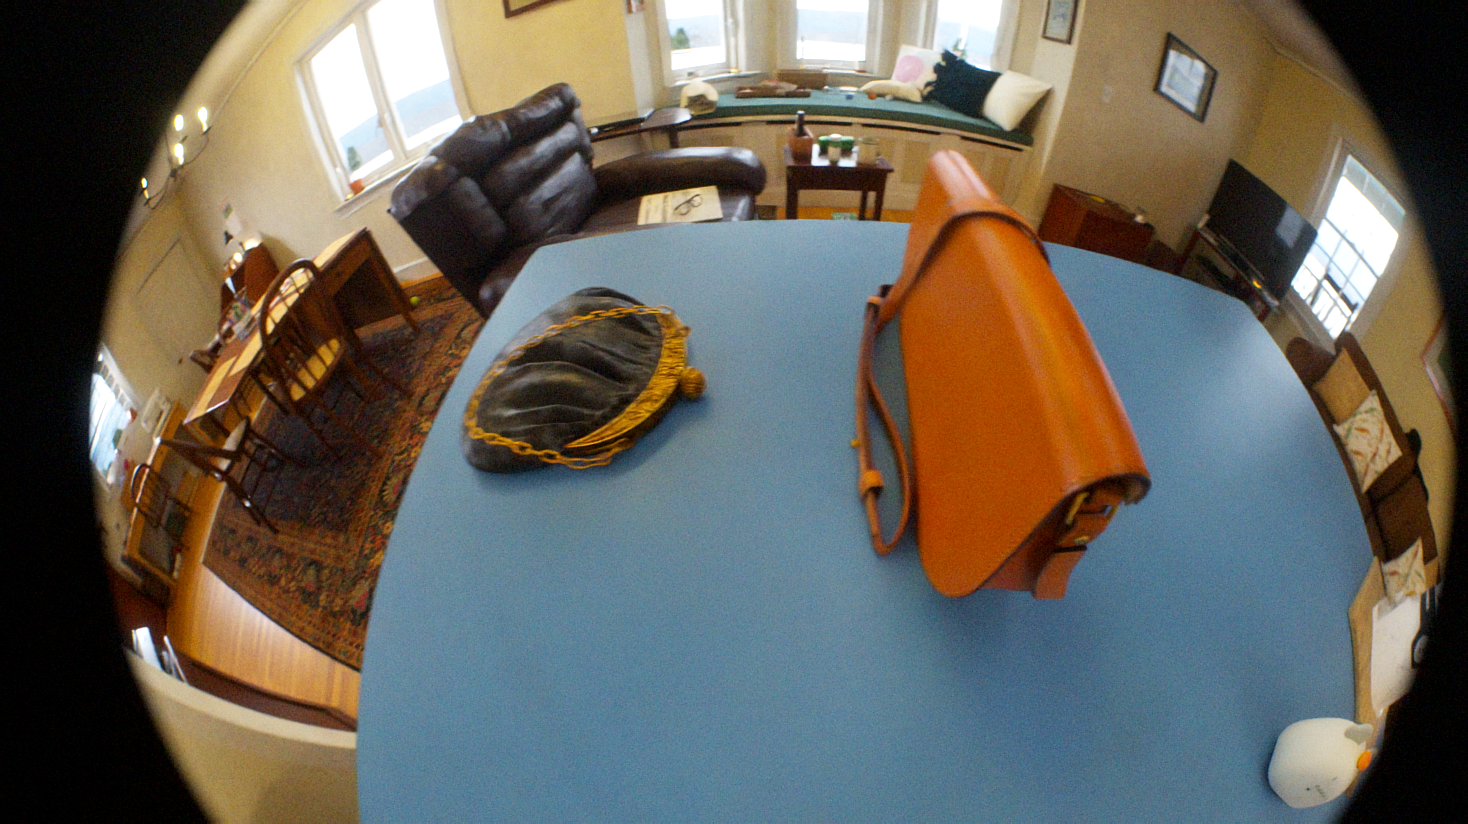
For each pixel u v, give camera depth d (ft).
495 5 2.959
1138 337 1.049
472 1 2.710
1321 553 0.493
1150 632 0.536
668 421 0.847
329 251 3.649
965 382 0.529
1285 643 0.399
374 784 0.340
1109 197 6.157
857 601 0.631
